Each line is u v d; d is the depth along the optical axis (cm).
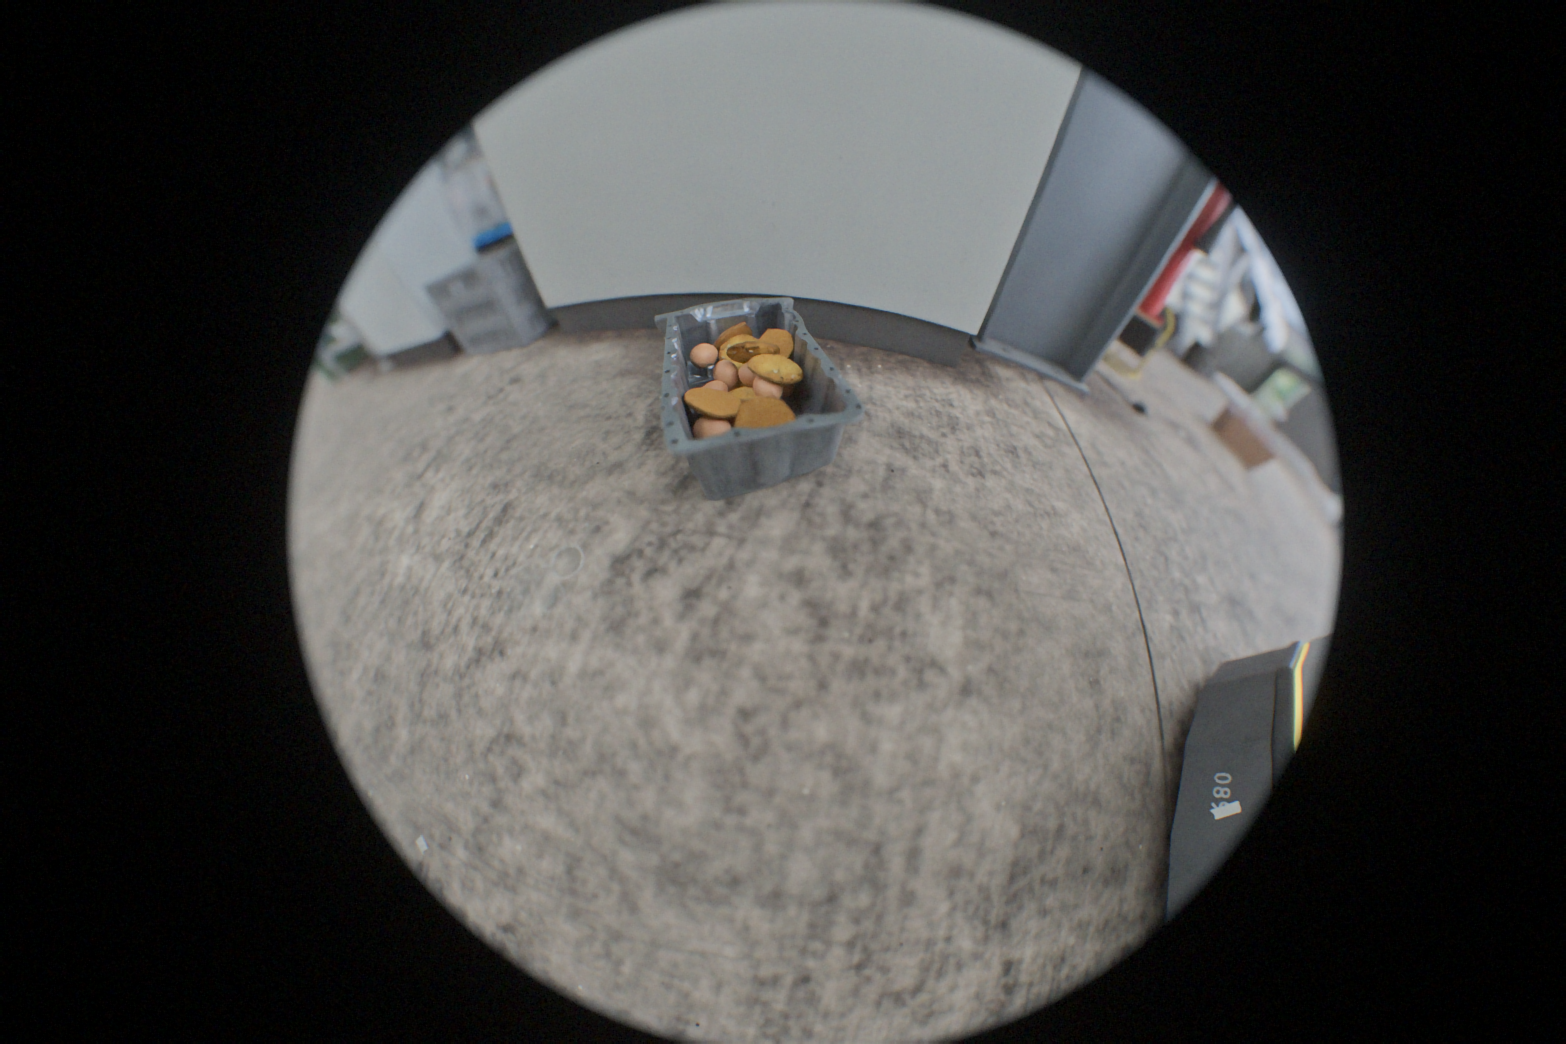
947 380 59.2
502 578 28.7
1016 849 18.1
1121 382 87.7
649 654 27.2
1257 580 38.7
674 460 40.9
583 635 27.1
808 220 41.2
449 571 27.7
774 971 11.9
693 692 25.8
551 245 43.1
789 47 16.9
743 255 48.2
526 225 37.7
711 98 23.1
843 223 40.9
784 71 19.9
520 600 27.7
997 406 56.3
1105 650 29.8
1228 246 101.8
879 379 56.0
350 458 37.0
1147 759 21.4
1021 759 23.3
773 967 12.1
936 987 10.7
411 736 15.8
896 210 37.2
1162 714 24.3
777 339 45.5
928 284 47.7
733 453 30.8
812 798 21.6
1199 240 26.7
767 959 12.6
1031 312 65.0
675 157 31.2
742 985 10.8
